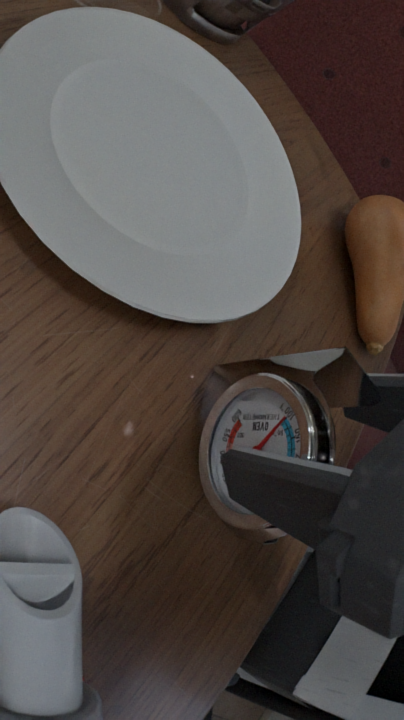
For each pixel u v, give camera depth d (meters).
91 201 0.174
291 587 0.246
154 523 0.173
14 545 0.098
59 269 0.167
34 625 0.077
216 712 0.986
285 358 0.174
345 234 0.320
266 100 0.306
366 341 0.307
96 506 0.158
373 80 0.647
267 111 0.302
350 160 0.775
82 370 0.166
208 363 0.210
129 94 0.200
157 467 0.180
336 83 0.684
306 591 0.240
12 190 0.140
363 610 0.087
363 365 0.313
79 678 0.082
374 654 0.188
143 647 0.155
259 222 0.244
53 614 0.081
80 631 0.087
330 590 0.090
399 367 1.019
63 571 0.094
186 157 0.219
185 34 0.257
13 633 0.076
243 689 0.809
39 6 0.176
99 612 0.147
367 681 0.176
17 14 0.166
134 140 0.197
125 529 0.164
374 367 0.326
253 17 0.255
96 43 0.186
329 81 0.688
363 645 0.195
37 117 0.159
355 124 0.722
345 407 0.193
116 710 0.137
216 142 0.239
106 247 0.169
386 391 0.172
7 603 0.078
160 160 0.206
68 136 0.171
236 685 0.829
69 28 0.171
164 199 0.203
